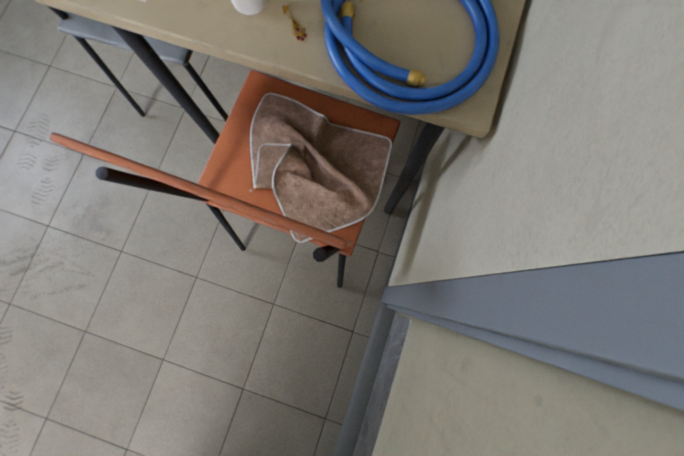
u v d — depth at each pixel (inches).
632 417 7.94
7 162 48.42
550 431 10.37
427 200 33.57
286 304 44.96
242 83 50.59
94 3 19.32
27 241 46.43
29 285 45.39
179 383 43.24
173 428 42.31
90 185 47.83
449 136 32.96
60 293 45.20
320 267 45.81
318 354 43.85
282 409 42.70
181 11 19.23
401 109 17.67
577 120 10.29
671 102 6.89
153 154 48.63
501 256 12.48
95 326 44.46
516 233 11.88
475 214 17.11
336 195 28.17
